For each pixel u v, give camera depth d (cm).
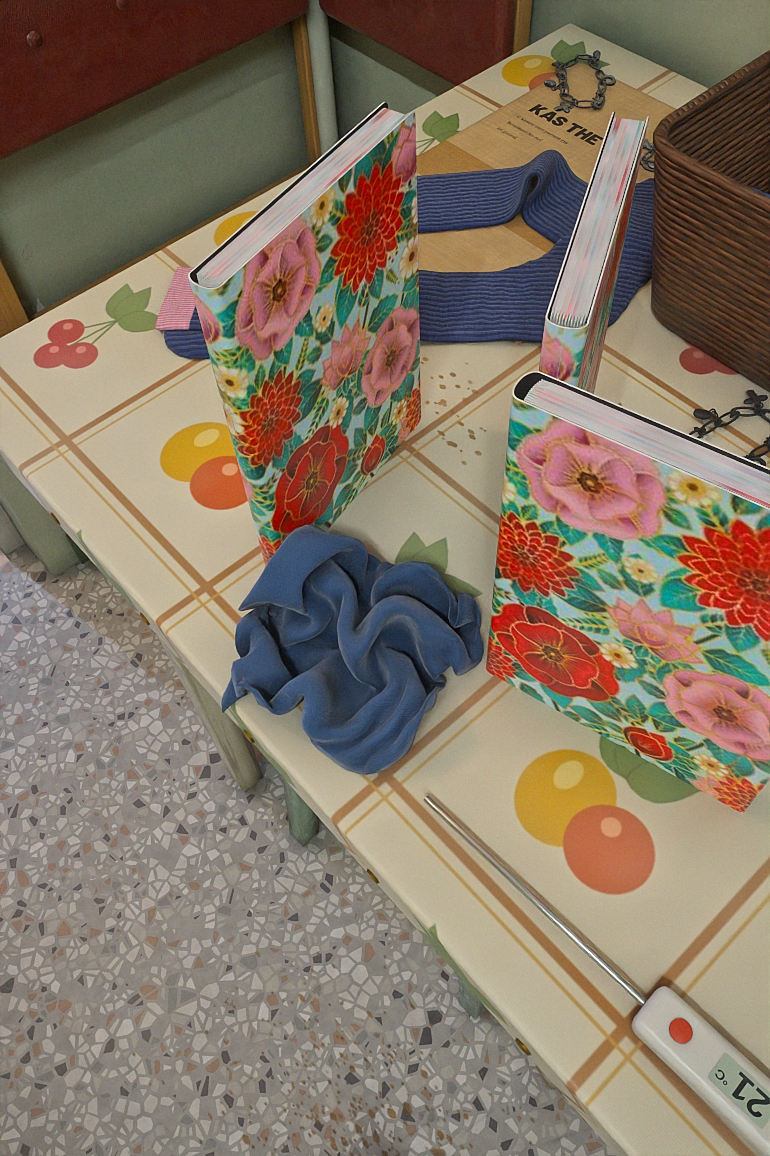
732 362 63.2
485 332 66.3
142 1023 112.7
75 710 135.8
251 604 51.6
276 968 115.4
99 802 128.0
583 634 43.7
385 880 46.6
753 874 45.8
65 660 140.4
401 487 59.8
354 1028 111.4
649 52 87.0
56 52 93.2
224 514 59.2
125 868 122.9
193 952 116.9
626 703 46.1
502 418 62.7
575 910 45.2
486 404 63.4
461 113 82.3
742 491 32.0
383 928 117.4
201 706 105.3
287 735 50.8
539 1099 106.6
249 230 40.8
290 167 130.0
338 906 119.1
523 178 74.3
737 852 46.4
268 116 122.4
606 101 81.7
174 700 136.0
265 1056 110.2
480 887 46.0
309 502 54.3
